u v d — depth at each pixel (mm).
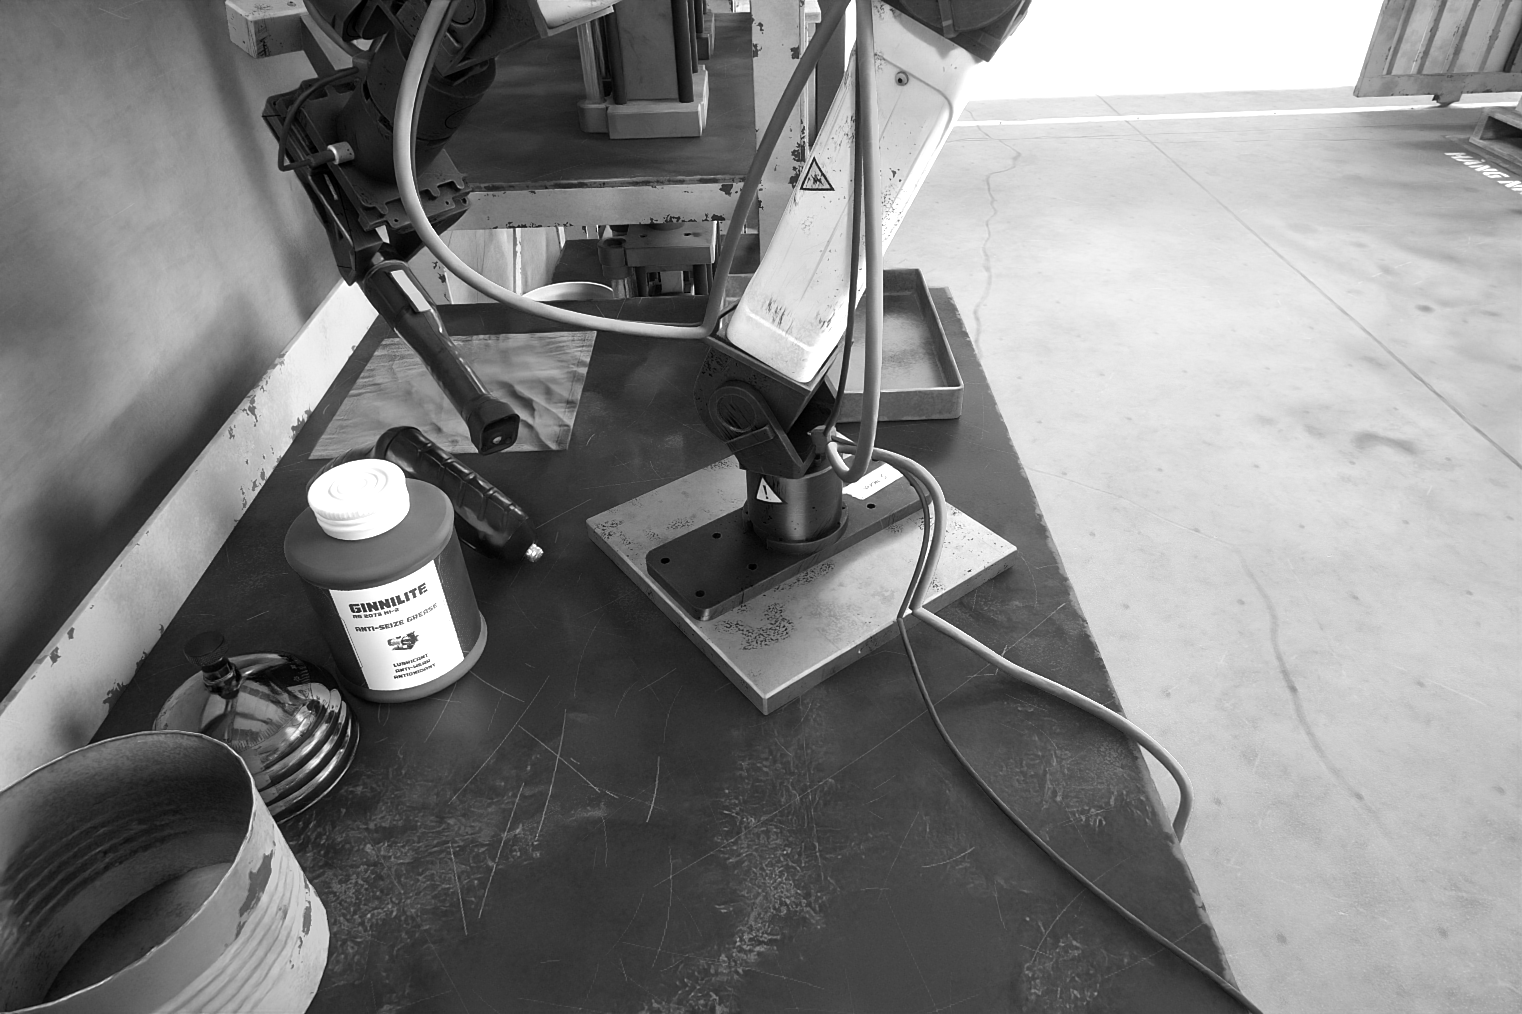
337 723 515
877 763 517
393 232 689
